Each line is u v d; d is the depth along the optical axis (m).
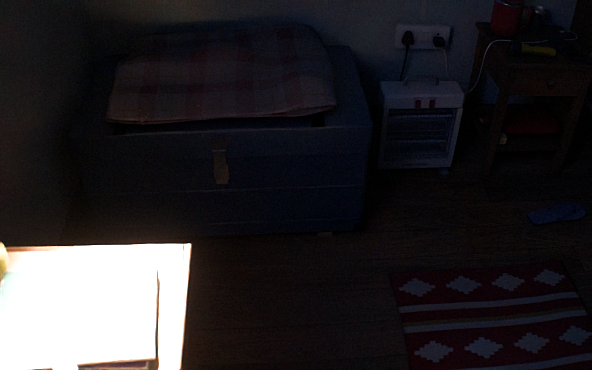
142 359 0.693
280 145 1.666
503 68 1.930
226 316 1.682
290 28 1.914
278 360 1.565
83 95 2.043
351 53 1.994
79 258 0.845
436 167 2.187
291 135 1.646
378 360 1.565
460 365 1.540
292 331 1.643
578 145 2.377
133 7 2.019
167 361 0.710
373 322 1.668
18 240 1.435
